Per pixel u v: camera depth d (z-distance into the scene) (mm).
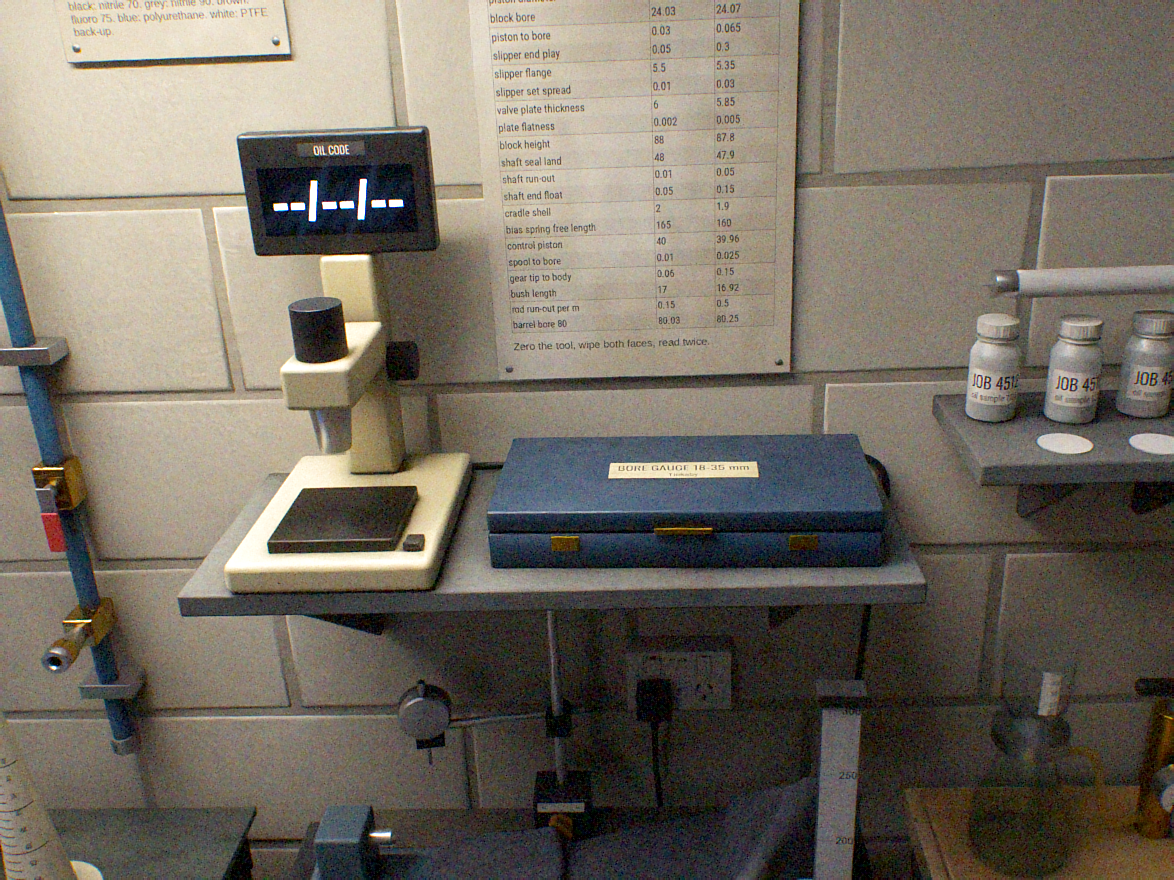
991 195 1053
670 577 948
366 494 1029
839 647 1249
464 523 1059
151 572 1241
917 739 1295
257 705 1307
